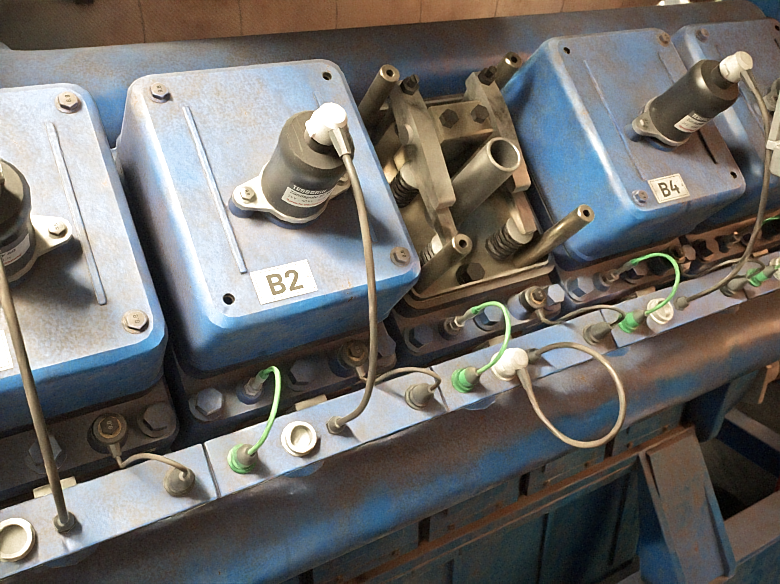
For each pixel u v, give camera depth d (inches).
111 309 21.36
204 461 24.16
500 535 56.38
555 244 31.91
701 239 39.40
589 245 33.20
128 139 25.71
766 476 101.27
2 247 18.33
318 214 24.23
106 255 21.86
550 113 33.29
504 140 29.10
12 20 40.10
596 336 31.35
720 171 33.82
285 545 28.72
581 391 36.35
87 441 24.84
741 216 39.10
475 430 33.41
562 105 32.56
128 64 30.94
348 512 30.00
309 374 27.83
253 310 22.97
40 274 20.96
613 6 58.98
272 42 34.35
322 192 22.66
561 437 27.64
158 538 27.15
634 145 32.26
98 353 20.80
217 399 26.21
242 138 25.01
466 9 51.98
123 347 21.12
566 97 32.29
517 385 29.74
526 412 34.74
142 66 31.12
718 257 39.64
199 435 27.58
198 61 32.25
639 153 32.20
